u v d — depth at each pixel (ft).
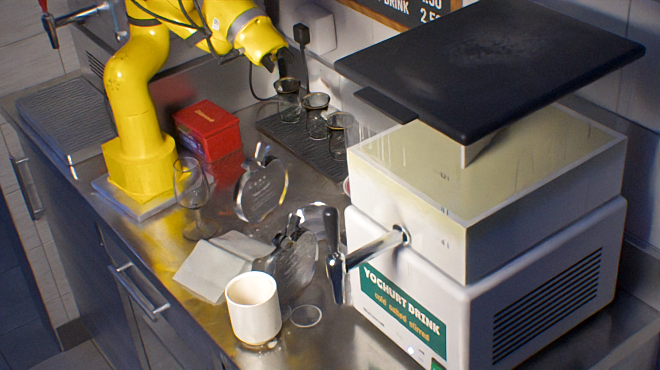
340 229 5.444
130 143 5.648
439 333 4.113
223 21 4.841
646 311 4.676
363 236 4.343
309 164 6.042
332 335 4.723
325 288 5.025
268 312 4.570
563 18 4.068
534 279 4.083
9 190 7.792
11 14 7.111
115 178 5.881
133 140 5.628
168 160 5.745
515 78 3.665
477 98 3.562
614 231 4.332
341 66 3.889
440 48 3.931
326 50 6.279
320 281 5.076
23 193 7.491
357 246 4.442
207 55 6.401
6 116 7.041
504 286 3.955
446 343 4.100
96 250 6.678
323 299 4.953
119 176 5.808
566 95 3.616
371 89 3.729
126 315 6.797
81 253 7.221
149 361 7.141
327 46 6.268
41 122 6.762
